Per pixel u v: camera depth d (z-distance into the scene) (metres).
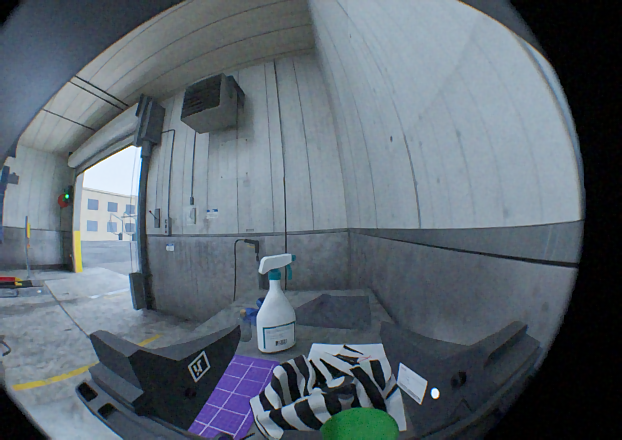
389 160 0.536
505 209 0.105
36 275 2.234
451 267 0.226
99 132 2.823
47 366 0.428
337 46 0.831
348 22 0.503
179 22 1.420
